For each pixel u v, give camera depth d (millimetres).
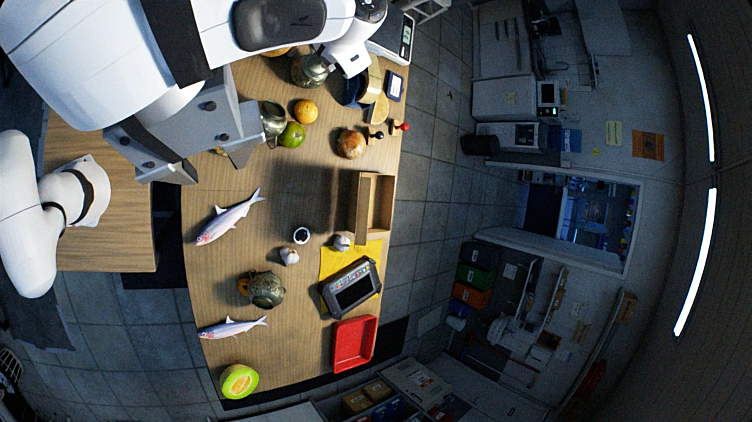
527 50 1990
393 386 2296
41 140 379
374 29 295
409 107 2106
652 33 927
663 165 1253
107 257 366
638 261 1513
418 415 1901
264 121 512
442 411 2011
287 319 763
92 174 288
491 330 2663
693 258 726
